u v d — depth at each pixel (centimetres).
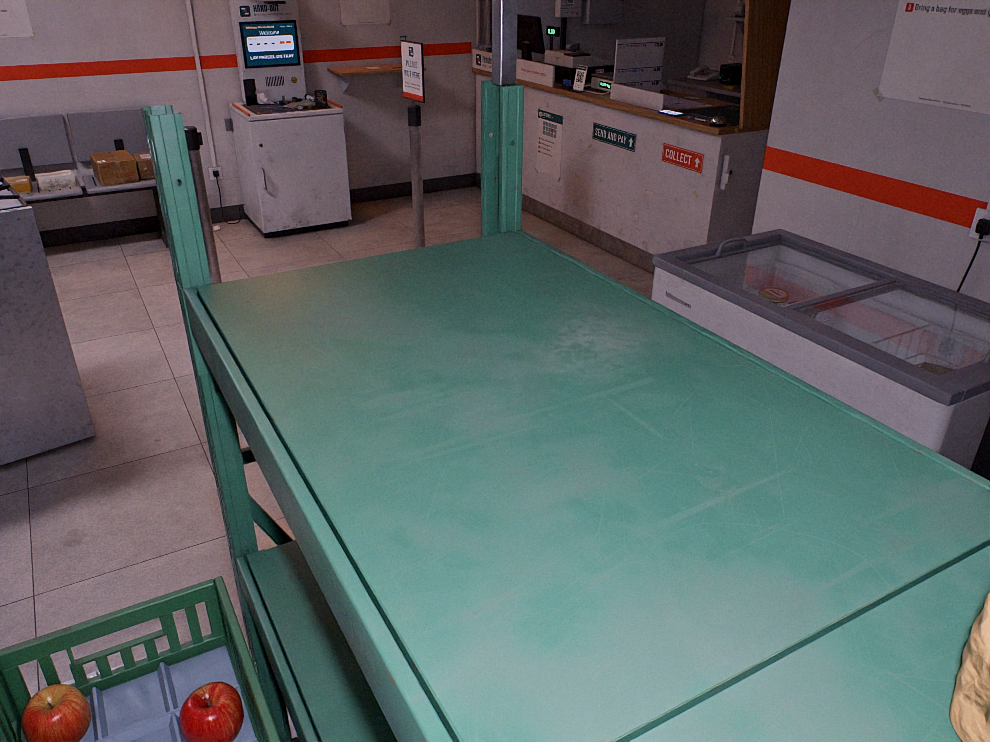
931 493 55.2
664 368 71.6
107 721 101.0
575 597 46.2
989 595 36.2
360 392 67.5
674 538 50.9
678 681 40.9
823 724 38.6
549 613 45.0
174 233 85.2
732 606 45.6
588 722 38.7
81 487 278.5
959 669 38.0
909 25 220.6
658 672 41.4
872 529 51.7
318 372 70.7
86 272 463.8
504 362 72.5
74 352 371.7
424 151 603.2
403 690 40.3
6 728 94.7
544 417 64.0
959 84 212.3
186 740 96.5
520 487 55.6
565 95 496.1
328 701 86.6
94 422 316.8
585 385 68.7
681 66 689.3
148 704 103.3
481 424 63.0
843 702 39.8
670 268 238.5
